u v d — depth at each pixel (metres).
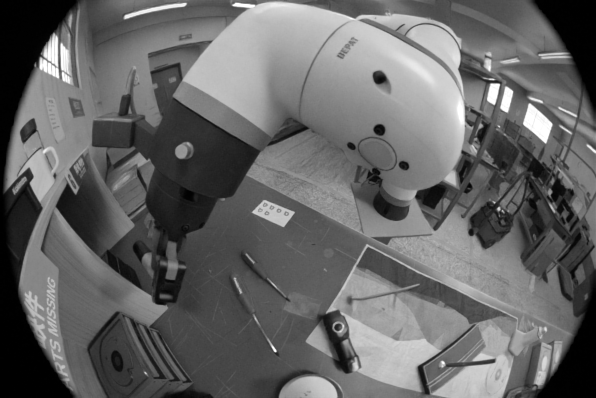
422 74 0.063
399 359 0.212
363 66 0.071
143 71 1.918
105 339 0.090
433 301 0.291
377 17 0.252
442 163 0.078
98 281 0.120
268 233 0.452
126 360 0.086
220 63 0.083
